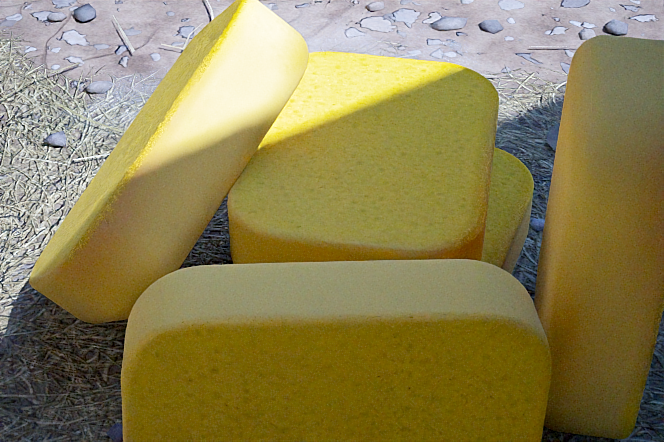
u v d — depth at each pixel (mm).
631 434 673
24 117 912
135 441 573
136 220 636
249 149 669
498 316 547
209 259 787
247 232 646
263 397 563
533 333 551
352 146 700
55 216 821
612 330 598
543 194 834
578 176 563
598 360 610
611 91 581
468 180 676
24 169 862
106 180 697
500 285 566
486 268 573
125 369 551
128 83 949
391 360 555
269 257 646
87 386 701
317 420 573
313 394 564
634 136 558
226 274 564
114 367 713
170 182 646
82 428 676
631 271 575
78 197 837
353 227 642
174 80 720
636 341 599
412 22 1021
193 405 564
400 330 545
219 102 659
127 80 952
